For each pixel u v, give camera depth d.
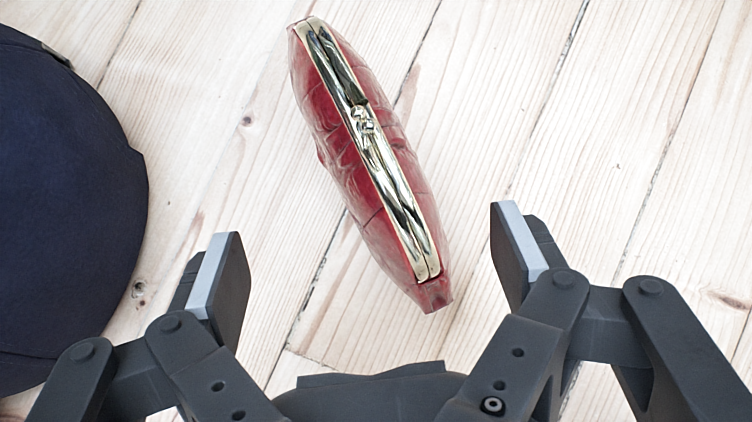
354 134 0.178
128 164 0.247
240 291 0.162
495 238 0.166
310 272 0.267
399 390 0.108
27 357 0.216
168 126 0.270
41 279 0.203
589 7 0.282
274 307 0.265
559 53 0.280
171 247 0.266
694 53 0.282
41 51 0.224
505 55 0.279
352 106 0.178
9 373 0.214
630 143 0.277
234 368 0.109
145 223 0.261
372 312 0.266
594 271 0.271
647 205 0.275
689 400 0.098
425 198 0.194
